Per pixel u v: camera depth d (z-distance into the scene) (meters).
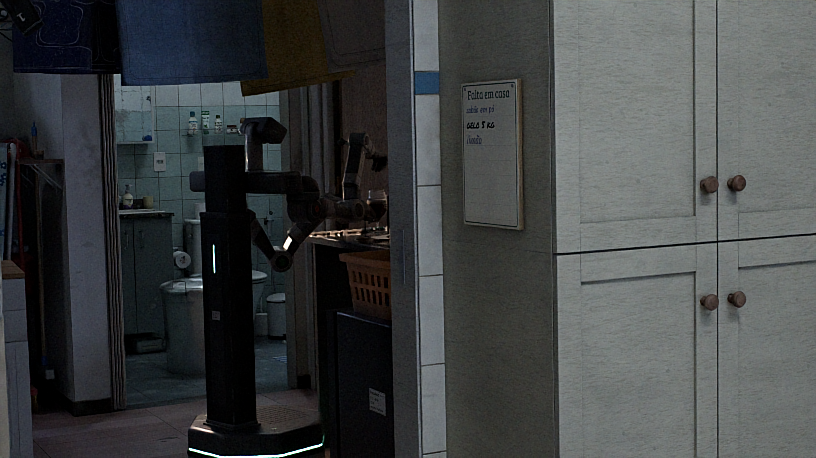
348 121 6.363
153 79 4.115
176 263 7.717
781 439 2.733
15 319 5.042
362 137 4.945
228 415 4.601
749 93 2.631
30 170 6.588
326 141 6.353
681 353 2.588
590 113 2.445
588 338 2.475
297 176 4.508
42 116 6.256
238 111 8.294
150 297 7.630
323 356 5.266
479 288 2.680
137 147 7.994
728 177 2.608
